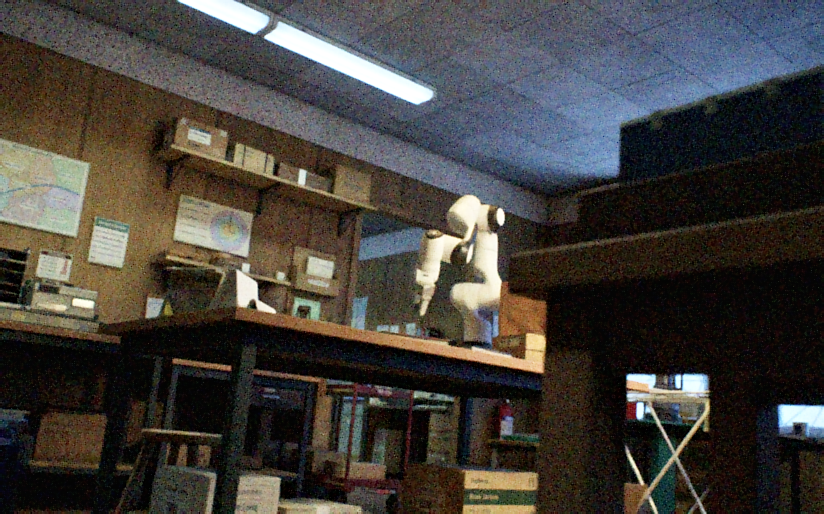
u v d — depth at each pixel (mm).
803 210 614
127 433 4579
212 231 5127
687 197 741
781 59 4517
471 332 3162
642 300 762
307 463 5007
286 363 2738
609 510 769
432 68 5020
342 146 5888
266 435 5233
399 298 8872
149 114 4946
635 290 764
